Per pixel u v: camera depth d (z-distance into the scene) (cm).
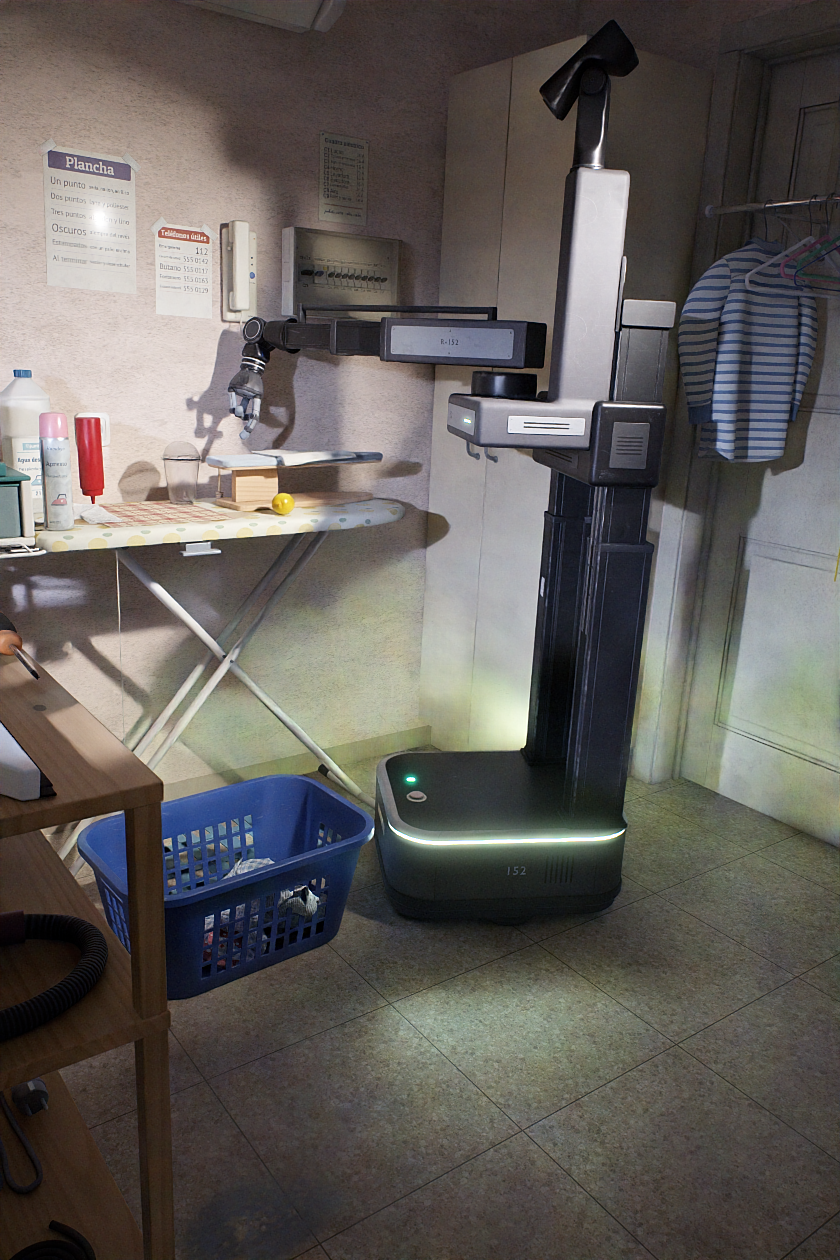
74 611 246.9
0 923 92.6
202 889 185.4
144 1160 89.7
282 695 290.2
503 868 218.7
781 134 254.7
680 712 304.1
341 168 258.4
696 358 220.1
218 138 237.9
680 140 254.6
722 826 280.5
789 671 274.2
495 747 291.9
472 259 271.7
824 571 261.7
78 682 252.3
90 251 227.3
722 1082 180.1
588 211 184.0
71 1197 107.1
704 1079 180.7
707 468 281.9
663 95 247.3
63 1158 112.1
